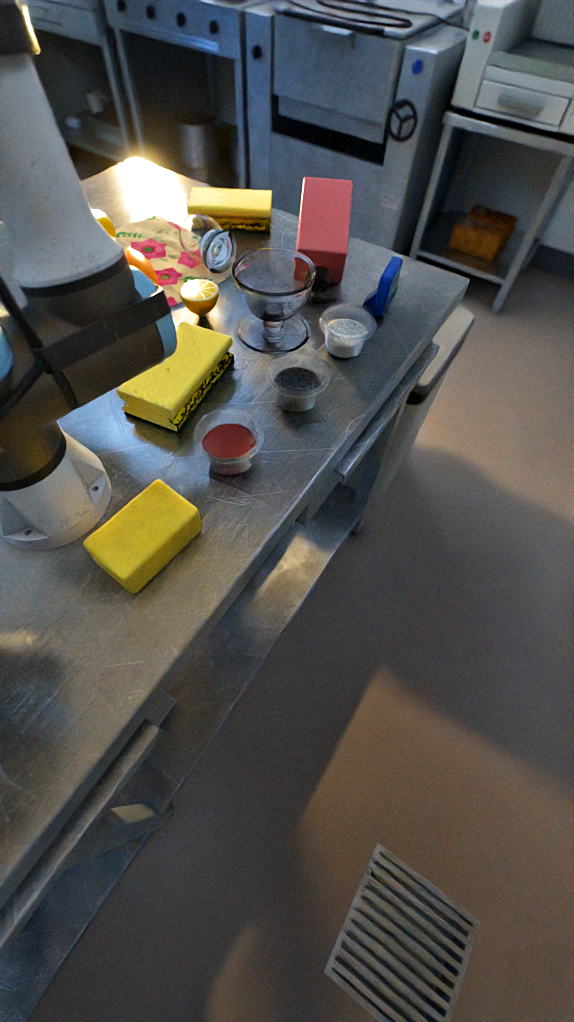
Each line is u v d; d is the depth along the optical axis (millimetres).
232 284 720
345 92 1786
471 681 1261
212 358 557
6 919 343
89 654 396
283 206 2295
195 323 661
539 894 1011
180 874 1002
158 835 1039
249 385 593
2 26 249
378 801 1095
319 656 1283
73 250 324
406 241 2261
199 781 1101
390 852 1041
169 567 446
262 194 809
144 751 411
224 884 996
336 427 559
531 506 1602
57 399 359
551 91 1595
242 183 2327
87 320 350
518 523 1560
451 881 1017
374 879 1013
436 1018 899
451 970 963
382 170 1919
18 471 376
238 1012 891
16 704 371
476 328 2167
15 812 332
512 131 1718
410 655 1295
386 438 1074
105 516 475
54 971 772
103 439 532
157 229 804
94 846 582
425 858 1037
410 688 1244
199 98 2715
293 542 1256
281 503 493
